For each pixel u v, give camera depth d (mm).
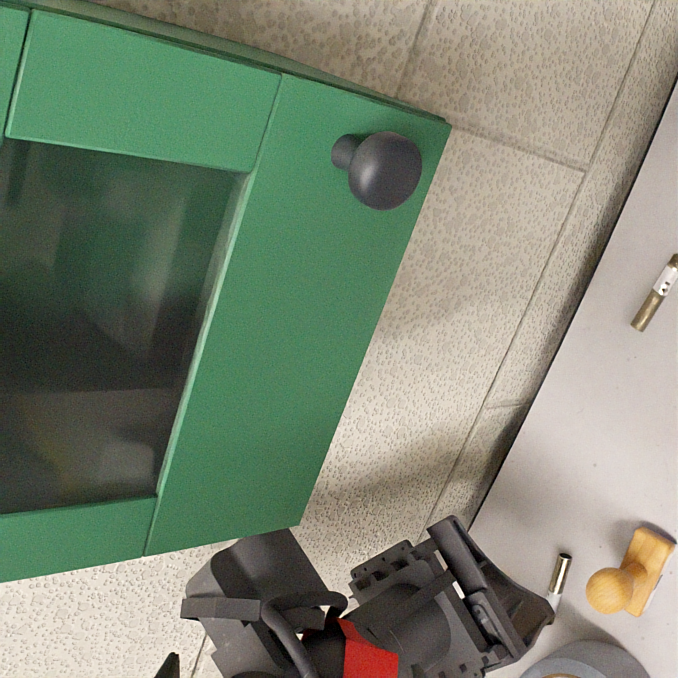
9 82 150
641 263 518
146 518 245
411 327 479
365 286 255
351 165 203
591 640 543
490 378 575
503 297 530
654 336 512
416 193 248
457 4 368
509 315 547
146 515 244
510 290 531
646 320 507
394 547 470
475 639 434
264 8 304
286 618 384
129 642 462
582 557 554
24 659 409
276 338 241
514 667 598
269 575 401
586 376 553
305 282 237
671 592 499
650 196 512
